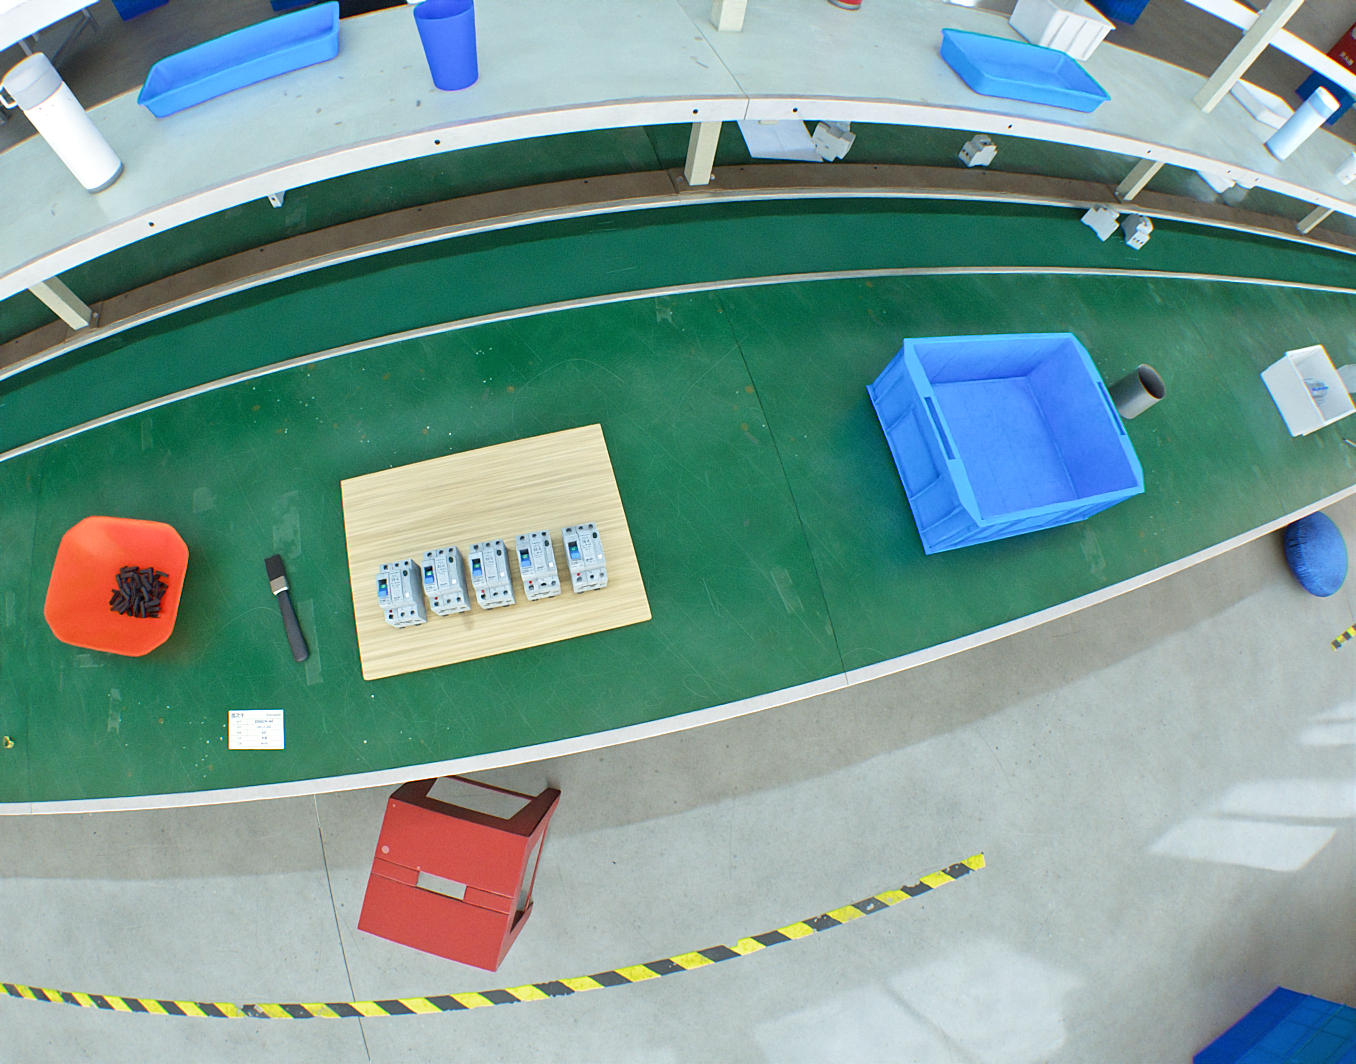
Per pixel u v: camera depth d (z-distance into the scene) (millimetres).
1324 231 1178
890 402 836
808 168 1041
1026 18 739
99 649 699
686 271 962
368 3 1357
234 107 664
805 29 713
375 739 739
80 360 939
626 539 799
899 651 766
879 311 941
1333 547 1355
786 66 672
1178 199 1111
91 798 701
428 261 974
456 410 881
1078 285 986
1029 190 1060
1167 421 887
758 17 721
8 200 644
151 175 625
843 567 804
